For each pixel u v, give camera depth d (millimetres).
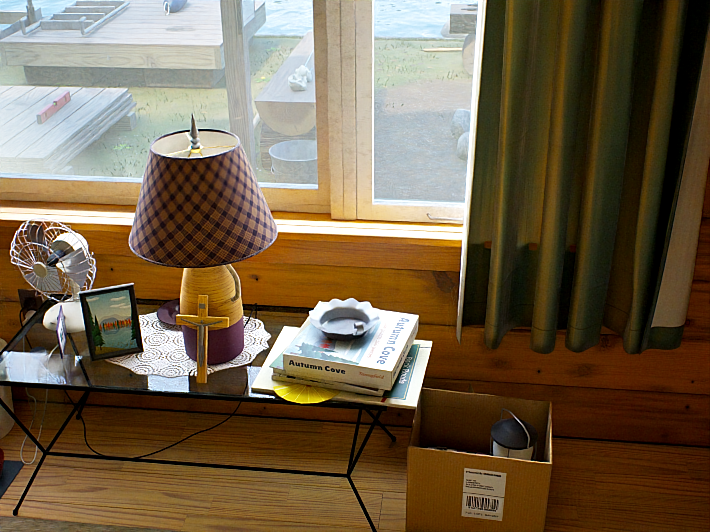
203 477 2418
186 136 2034
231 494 2355
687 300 2184
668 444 2531
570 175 2019
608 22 1862
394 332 2087
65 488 2381
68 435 2586
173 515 2286
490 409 2291
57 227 2229
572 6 1837
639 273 2120
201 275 2038
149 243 1917
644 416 2488
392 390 2021
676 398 2448
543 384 2491
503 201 2059
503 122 1978
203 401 2656
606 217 2070
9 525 2250
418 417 2262
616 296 2283
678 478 2400
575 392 2479
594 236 2083
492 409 2290
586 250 2101
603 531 2223
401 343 2042
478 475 2090
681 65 1985
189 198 1869
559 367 2447
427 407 2328
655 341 2231
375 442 2545
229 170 1895
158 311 2337
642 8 1849
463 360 2475
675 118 2045
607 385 2456
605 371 2435
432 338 2454
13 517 2276
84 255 2194
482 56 1919
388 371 1941
